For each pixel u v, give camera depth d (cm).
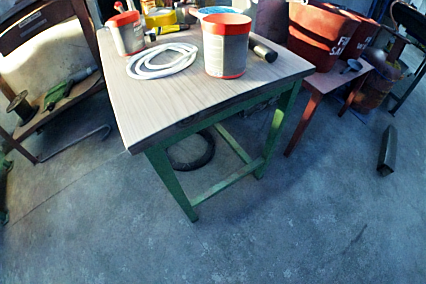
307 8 38.2
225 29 20.5
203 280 56.0
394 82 77.2
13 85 61.5
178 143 88.7
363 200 73.0
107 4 119.5
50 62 74.0
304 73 32.2
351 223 67.1
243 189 76.3
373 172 81.9
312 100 55.8
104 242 60.3
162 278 55.3
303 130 68.1
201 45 36.1
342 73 58.3
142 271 56.0
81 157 82.5
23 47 53.1
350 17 43.9
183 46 34.2
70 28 69.0
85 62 92.8
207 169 81.2
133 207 69.9
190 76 28.6
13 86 61.8
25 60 59.3
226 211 70.9
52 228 59.5
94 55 67.6
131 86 27.3
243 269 58.6
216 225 67.7
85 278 50.5
